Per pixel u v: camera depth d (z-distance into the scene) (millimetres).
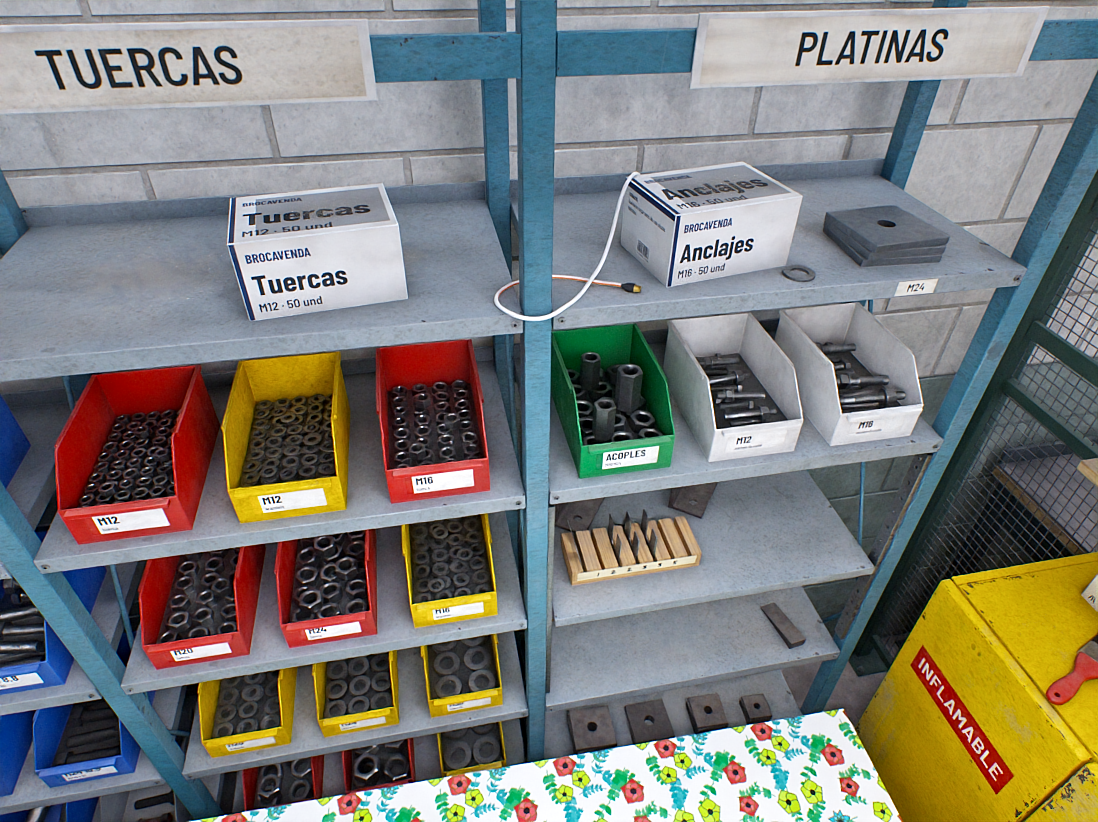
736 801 1303
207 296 879
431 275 933
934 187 1370
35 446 1126
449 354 1178
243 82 641
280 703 1356
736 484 1563
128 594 1291
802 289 922
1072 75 1281
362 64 652
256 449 1061
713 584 1346
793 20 705
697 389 1136
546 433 991
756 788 1322
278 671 1481
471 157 1153
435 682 1480
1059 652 1200
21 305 854
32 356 769
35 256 957
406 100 1079
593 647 1574
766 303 924
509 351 1244
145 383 1097
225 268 939
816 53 730
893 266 977
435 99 1087
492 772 1336
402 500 1040
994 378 1700
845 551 1416
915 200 1170
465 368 1202
